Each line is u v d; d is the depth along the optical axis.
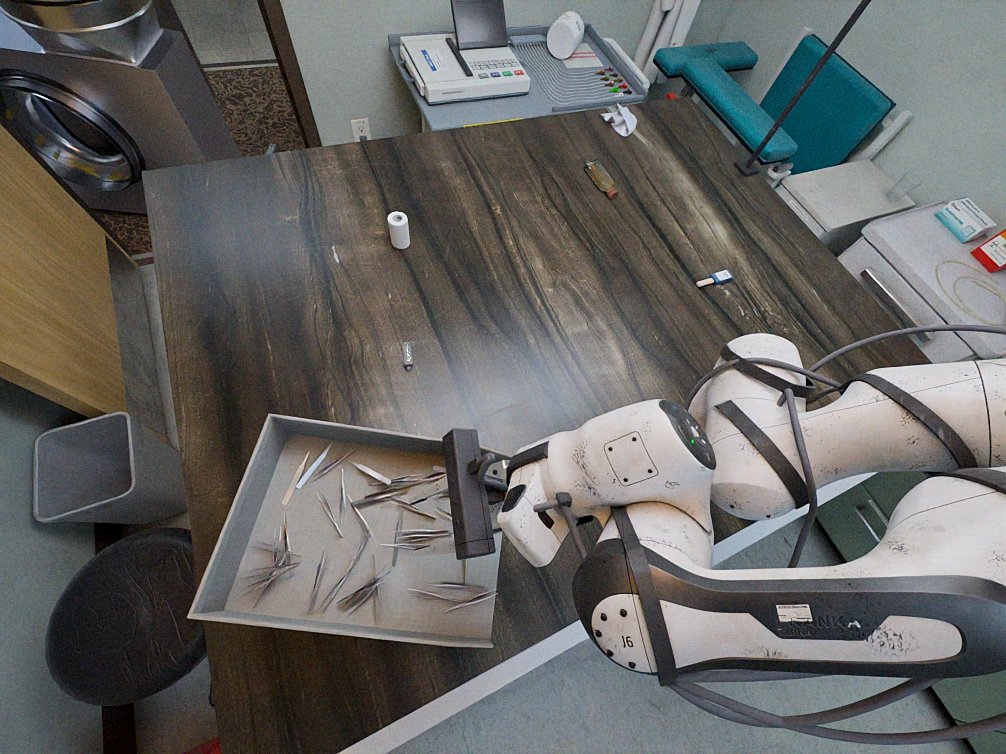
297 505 0.583
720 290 1.086
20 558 1.037
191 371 0.798
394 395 0.834
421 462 0.634
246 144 2.234
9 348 0.985
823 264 1.187
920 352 1.089
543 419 0.857
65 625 0.860
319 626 0.479
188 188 0.989
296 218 0.995
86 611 0.874
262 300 0.886
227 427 0.762
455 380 0.867
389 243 1.001
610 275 1.056
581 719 1.338
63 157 1.688
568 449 0.387
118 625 0.870
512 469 0.420
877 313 1.130
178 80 1.482
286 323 0.870
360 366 0.851
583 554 0.373
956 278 1.253
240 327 0.852
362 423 0.800
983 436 0.364
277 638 0.636
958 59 1.322
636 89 1.510
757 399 0.490
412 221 1.042
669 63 1.629
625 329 0.987
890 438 0.404
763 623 0.257
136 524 1.401
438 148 1.174
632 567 0.289
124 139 1.571
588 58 1.573
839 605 0.242
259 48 2.608
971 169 1.369
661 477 0.338
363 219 1.023
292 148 2.269
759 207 1.260
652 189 1.227
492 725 1.299
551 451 0.396
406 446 0.621
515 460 0.416
